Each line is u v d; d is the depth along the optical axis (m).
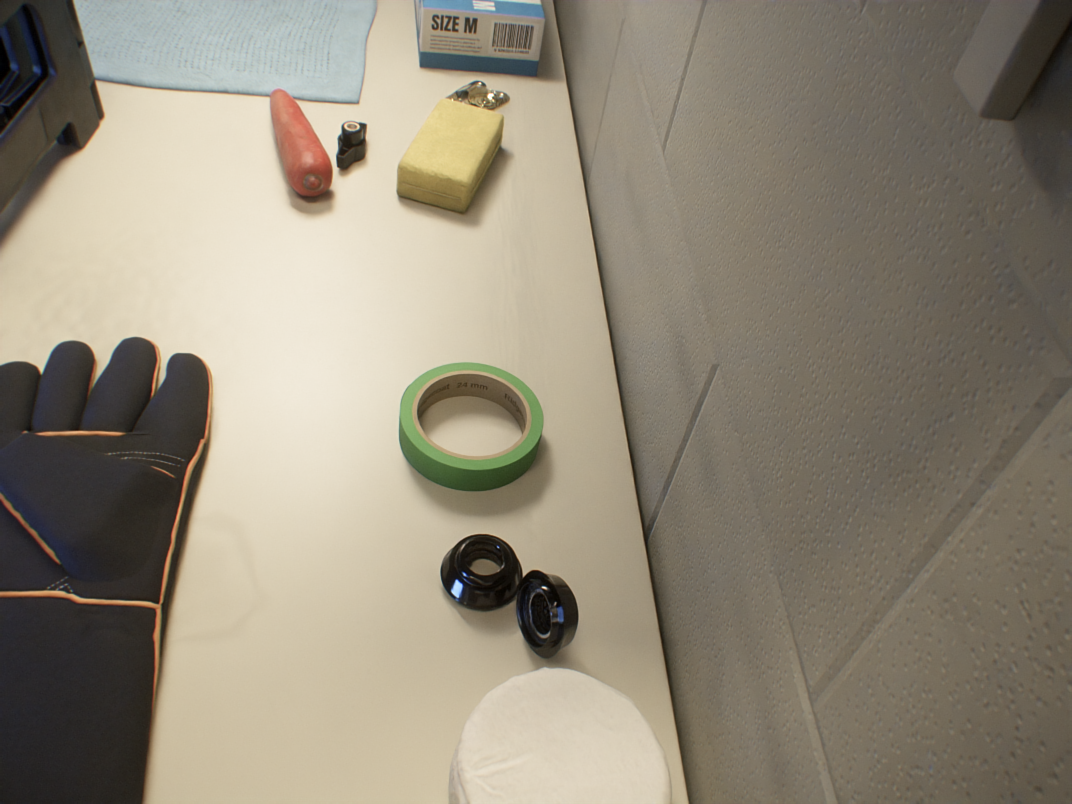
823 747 0.396
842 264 0.396
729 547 0.510
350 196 0.842
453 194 0.834
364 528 0.619
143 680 0.512
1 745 0.473
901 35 0.357
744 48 0.521
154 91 0.900
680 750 0.576
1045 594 0.267
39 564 0.536
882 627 0.354
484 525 0.635
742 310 0.507
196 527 0.600
